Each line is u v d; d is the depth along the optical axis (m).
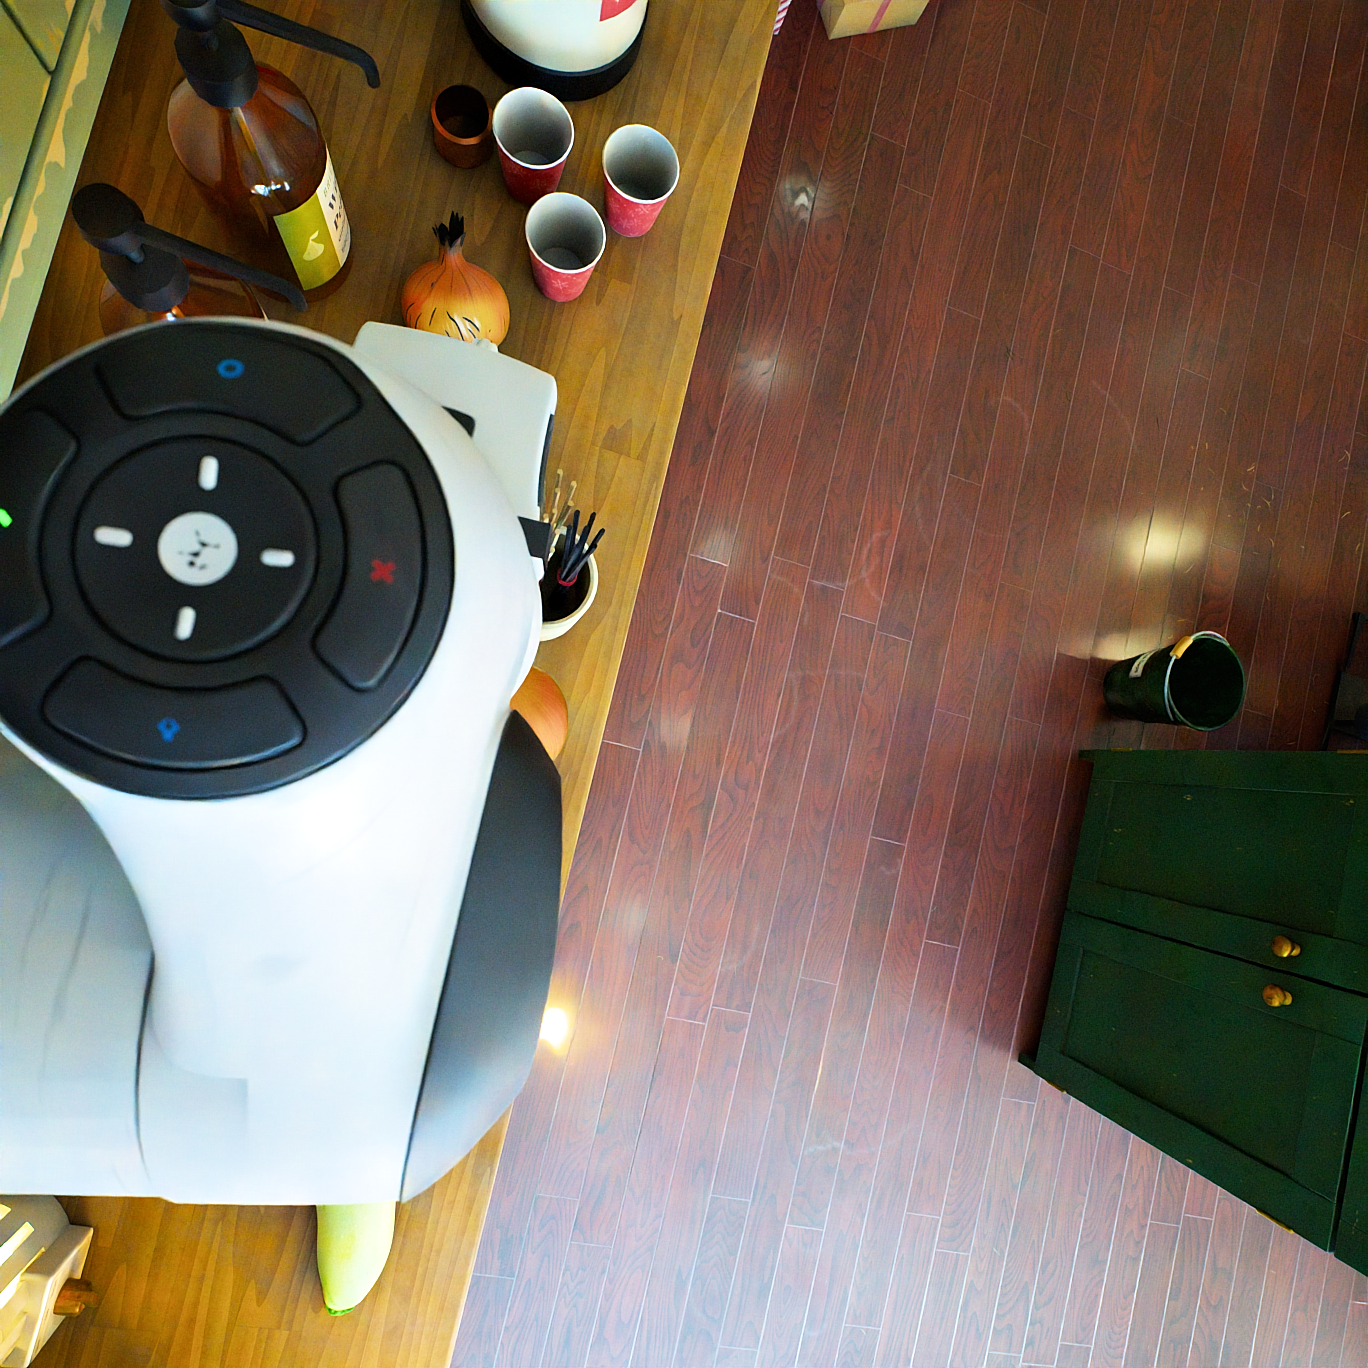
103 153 0.594
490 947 0.168
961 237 1.709
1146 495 1.790
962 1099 1.662
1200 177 1.841
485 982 0.167
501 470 0.260
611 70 0.650
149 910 0.134
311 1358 0.605
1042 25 1.762
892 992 1.635
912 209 1.686
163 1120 0.151
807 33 1.645
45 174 0.253
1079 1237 1.712
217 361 0.121
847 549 1.637
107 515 0.114
